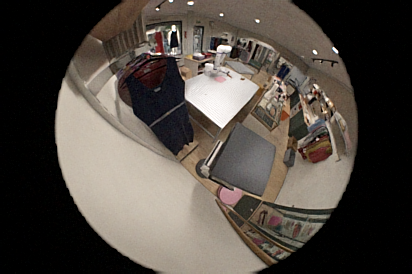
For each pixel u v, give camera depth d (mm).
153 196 186
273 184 1410
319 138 669
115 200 56
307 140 1070
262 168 187
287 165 1605
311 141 910
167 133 779
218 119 1258
